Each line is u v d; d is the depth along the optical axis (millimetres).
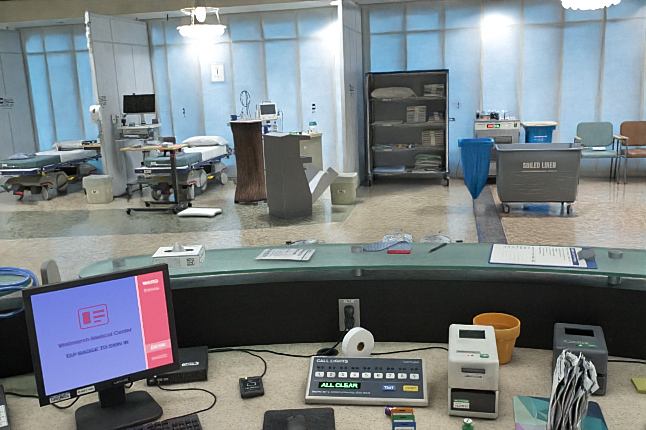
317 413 1674
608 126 9254
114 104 9577
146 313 1723
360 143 9824
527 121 9648
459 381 1608
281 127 10486
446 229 6750
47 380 1611
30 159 9397
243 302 2101
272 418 1659
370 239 6466
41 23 10556
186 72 10619
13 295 5159
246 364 1994
